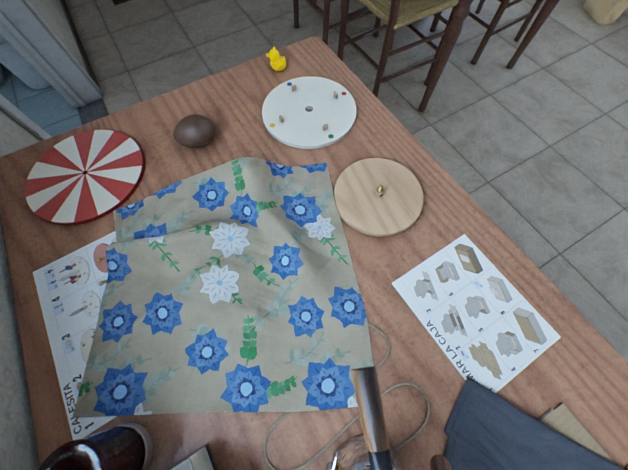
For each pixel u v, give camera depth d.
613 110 1.607
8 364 0.403
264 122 0.582
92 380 0.401
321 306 0.432
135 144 0.563
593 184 1.412
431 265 0.464
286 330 0.422
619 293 1.195
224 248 0.474
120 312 0.438
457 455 0.360
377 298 0.444
